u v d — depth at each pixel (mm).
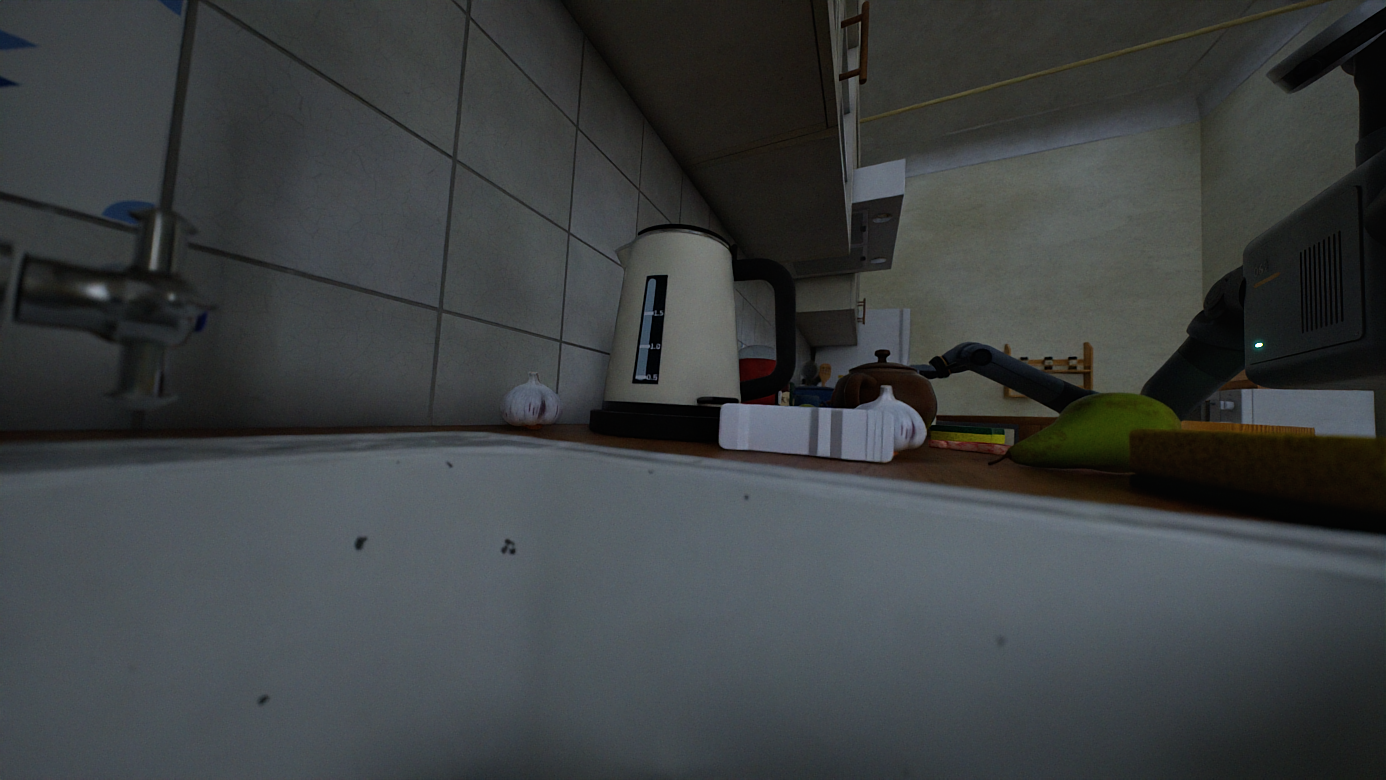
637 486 167
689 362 342
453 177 351
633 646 156
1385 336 367
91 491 99
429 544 173
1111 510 116
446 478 180
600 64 531
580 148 500
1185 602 94
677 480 159
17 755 89
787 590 134
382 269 300
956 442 401
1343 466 117
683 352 342
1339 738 80
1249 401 1613
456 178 352
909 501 123
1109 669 97
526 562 186
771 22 475
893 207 1154
